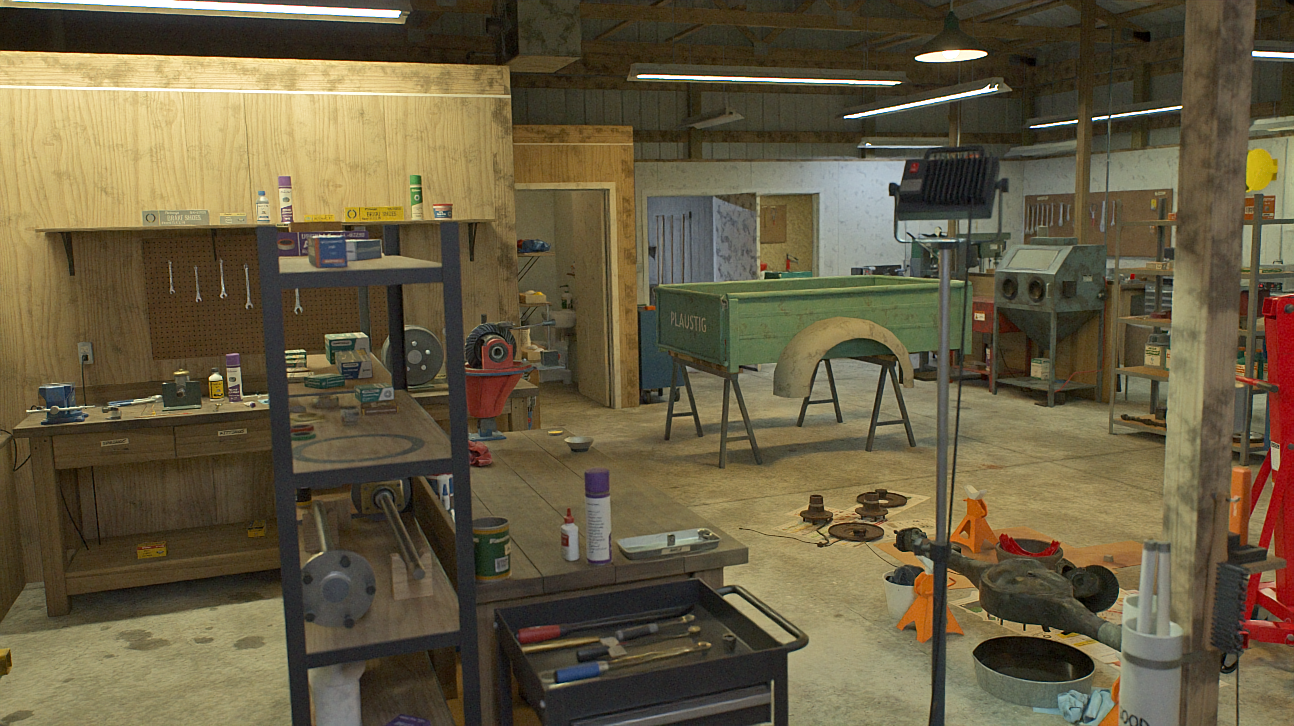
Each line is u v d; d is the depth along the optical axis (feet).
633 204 31.280
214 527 17.786
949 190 7.196
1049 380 30.332
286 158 17.688
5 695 12.940
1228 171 6.731
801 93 41.889
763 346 23.552
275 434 6.663
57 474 15.525
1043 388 30.768
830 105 42.532
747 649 7.491
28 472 16.893
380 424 8.336
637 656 7.214
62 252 16.690
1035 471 22.911
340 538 9.475
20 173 16.360
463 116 18.632
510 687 7.938
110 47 32.930
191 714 12.308
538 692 6.642
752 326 23.397
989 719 11.716
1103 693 11.729
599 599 8.094
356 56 35.511
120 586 15.855
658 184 39.849
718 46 39.968
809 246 57.946
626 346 31.740
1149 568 7.103
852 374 37.713
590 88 38.838
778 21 33.964
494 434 13.873
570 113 38.816
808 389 23.095
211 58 17.108
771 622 14.689
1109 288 30.448
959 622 14.526
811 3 41.115
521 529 9.619
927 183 7.420
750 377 37.585
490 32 21.356
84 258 16.809
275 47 34.596
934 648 7.777
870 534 18.471
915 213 7.350
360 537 9.491
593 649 7.360
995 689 12.231
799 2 41.512
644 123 39.864
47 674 13.531
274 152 17.611
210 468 17.851
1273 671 12.755
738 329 23.284
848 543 18.131
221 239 17.408
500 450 13.027
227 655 13.999
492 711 8.479
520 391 17.498
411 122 18.331
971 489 17.814
